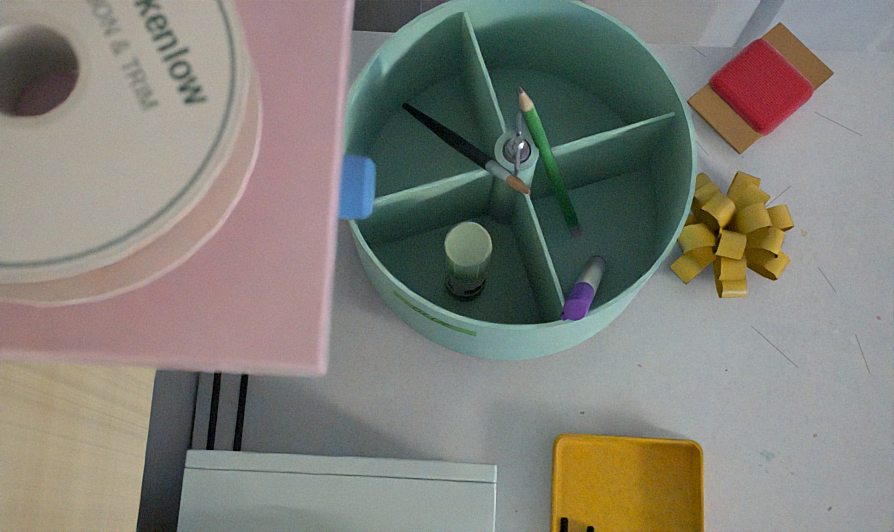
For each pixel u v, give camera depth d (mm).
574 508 687
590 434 684
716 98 741
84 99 188
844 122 748
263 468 541
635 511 686
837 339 714
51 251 181
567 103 725
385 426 701
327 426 701
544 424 701
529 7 648
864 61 758
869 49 1026
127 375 433
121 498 435
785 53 749
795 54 749
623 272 699
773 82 737
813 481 693
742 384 707
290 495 538
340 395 705
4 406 318
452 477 540
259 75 211
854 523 687
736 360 711
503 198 653
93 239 182
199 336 199
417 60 678
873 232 730
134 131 187
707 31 994
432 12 630
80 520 388
